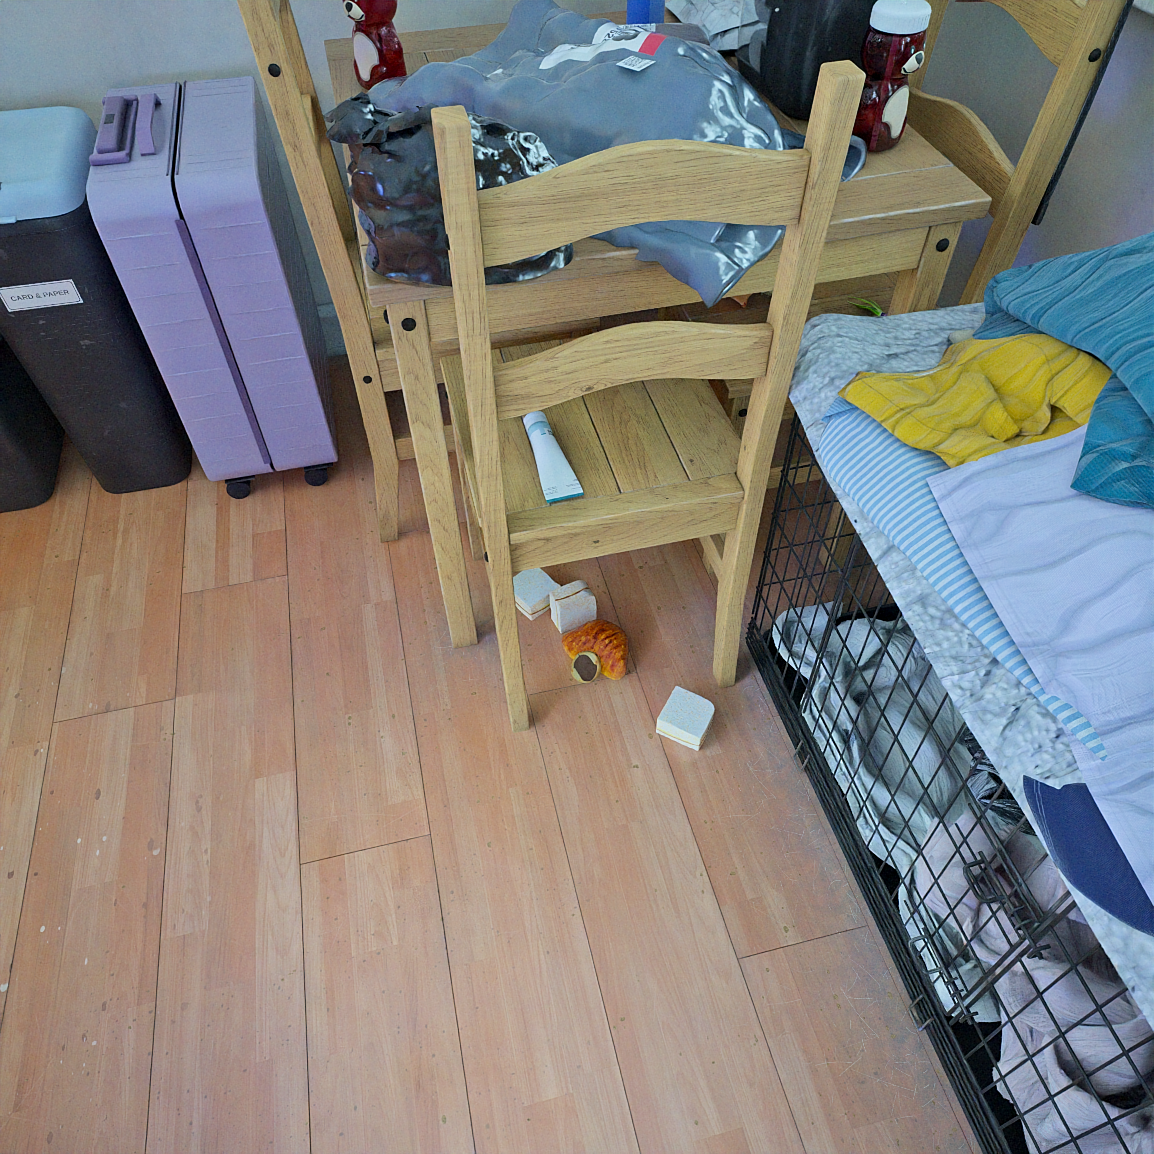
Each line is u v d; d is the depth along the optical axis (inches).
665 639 65.56
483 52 55.87
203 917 52.77
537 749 59.72
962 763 57.36
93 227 61.70
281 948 51.54
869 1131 45.41
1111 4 44.24
